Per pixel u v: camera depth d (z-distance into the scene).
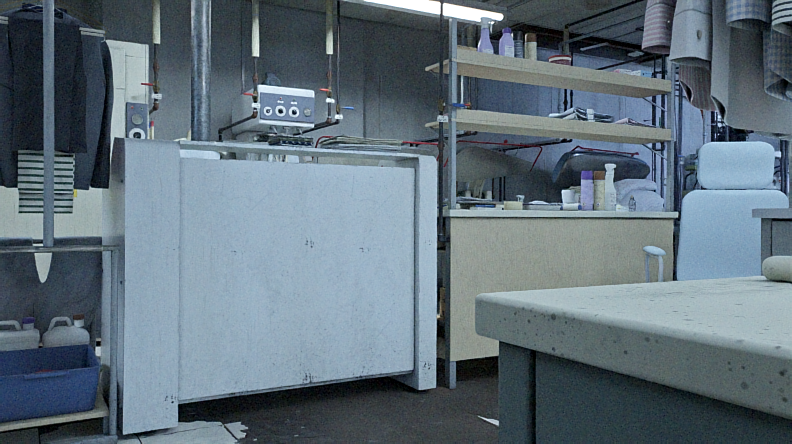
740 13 0.851
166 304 2.606
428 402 3.074
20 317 3.078
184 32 5.673
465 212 3.319
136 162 2.552
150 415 2.579
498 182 7.325
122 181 2.595
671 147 4.098
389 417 2.843
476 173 6.401
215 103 5.800
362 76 6.502
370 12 6.171
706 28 0.914
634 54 8.090
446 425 2.740
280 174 2.875
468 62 3.351
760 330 0.267
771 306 0.340
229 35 5.861
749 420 0.254
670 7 0.969
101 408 2.570
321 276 2.970
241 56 5.912
